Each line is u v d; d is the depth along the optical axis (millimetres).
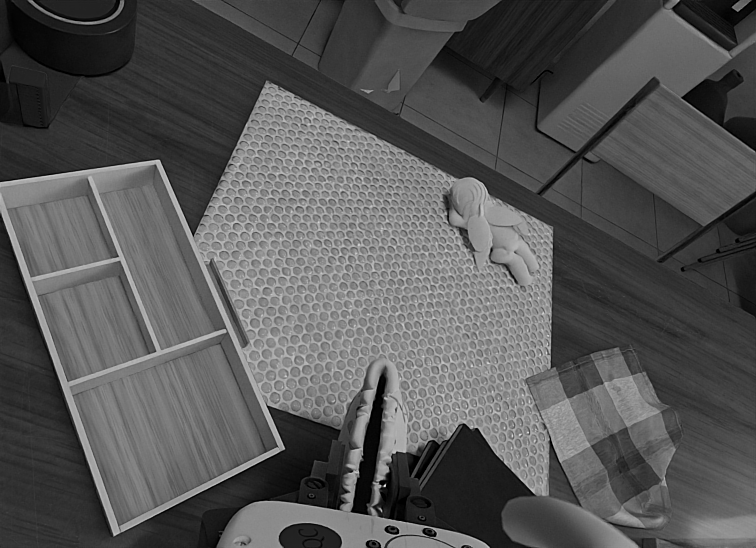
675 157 1008
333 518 188
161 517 371
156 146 490
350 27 1504
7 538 331
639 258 747
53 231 411
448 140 1848
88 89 483
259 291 471
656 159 1018
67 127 460
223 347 428
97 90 487
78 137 460
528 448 526
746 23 1667
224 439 403
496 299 591
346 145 589
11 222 401
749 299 2273
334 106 611
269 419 392
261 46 600
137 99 501
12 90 405
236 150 523
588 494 534
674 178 1038
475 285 589
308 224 523
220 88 550
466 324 558
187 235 424
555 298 638
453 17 1400
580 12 1605
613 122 979
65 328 387
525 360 572
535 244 658
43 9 437
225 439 403
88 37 449
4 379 364
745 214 2372
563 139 2091
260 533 171
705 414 669
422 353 519
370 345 497
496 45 1753
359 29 1472
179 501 345
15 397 363
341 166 573
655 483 563
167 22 556
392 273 547
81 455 365
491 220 592
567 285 657
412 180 611
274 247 496
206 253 464
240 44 587
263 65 589
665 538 558
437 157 651
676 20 1633
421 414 490
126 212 443
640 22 1693
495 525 416
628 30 1741
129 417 381
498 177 686
